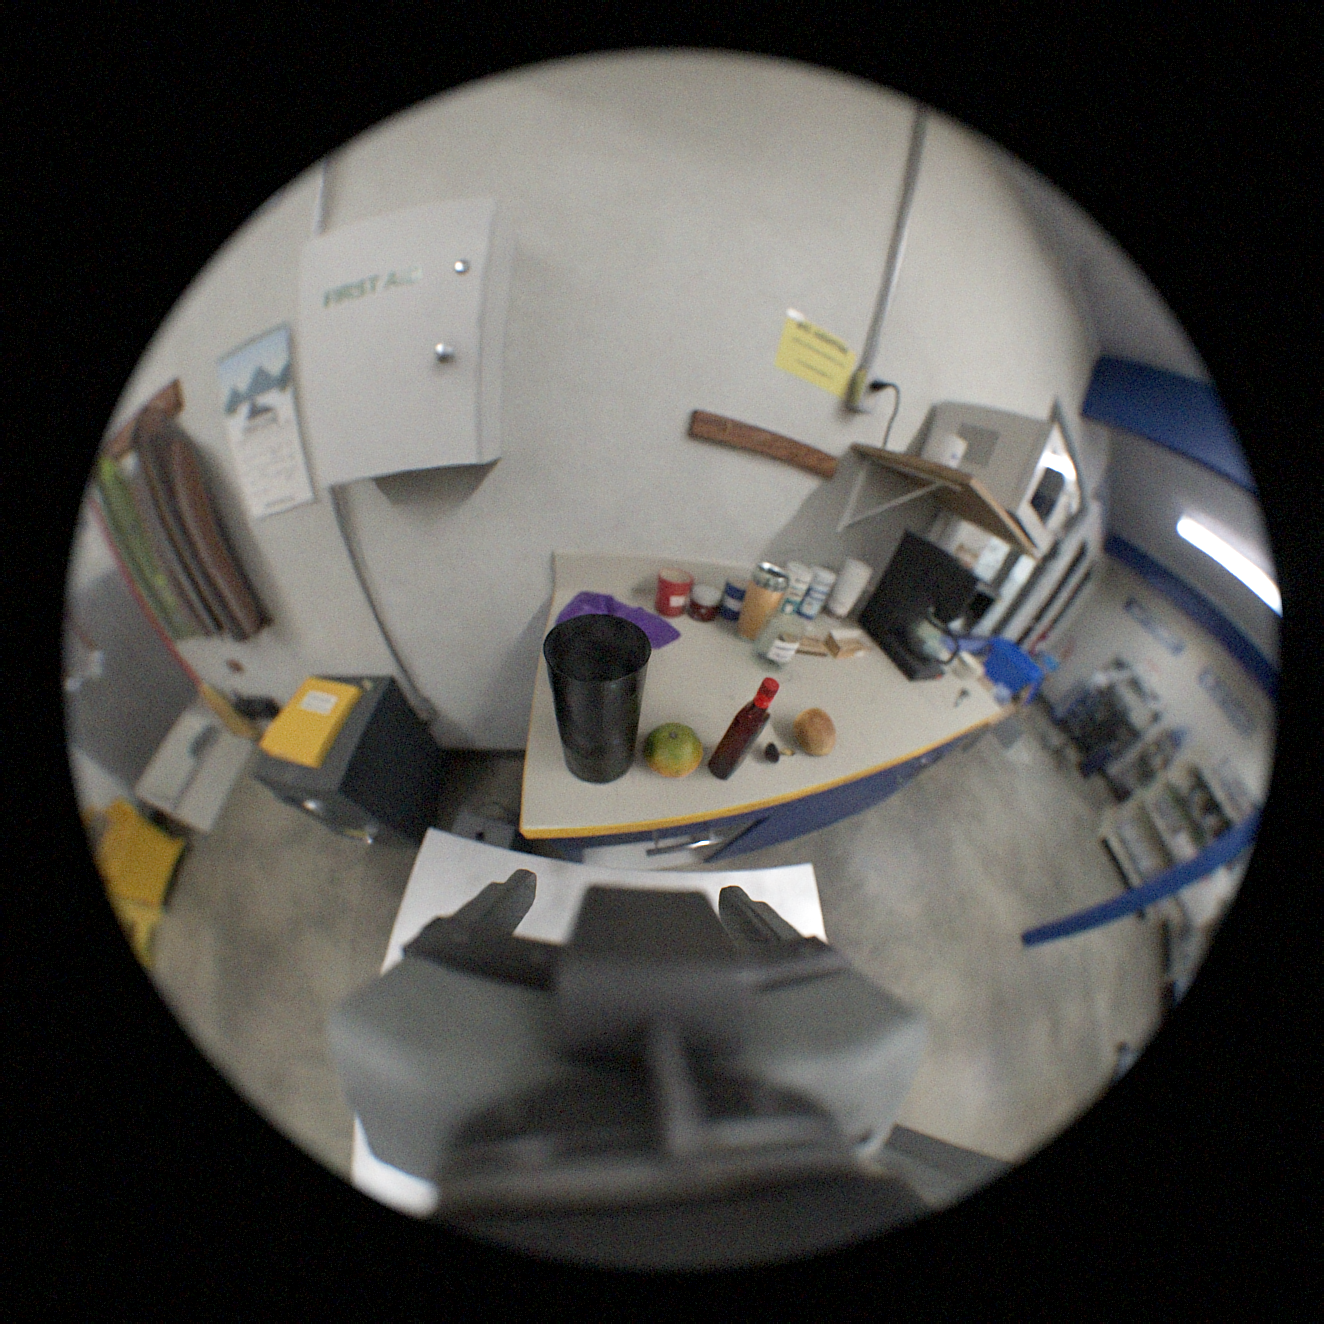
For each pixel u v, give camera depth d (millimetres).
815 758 445
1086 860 823
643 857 926
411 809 759
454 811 965
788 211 173
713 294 322
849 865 1061
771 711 512
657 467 573
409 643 704
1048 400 384
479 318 214
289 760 419
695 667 567
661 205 172
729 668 584
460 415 308
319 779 433
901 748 489
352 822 580
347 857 644
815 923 294
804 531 750
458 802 999
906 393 474
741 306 342
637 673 249
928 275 221
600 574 701
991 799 1378
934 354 382
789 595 731
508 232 146
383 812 606
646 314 341
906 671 691
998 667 1239
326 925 422
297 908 393
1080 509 892
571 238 202
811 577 696
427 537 535
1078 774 1662
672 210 181
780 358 426
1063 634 2577
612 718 266
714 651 617
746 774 406
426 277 135
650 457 554
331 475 272
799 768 426
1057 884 767
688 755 352
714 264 274
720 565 754
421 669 777
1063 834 1070
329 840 649
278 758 404
